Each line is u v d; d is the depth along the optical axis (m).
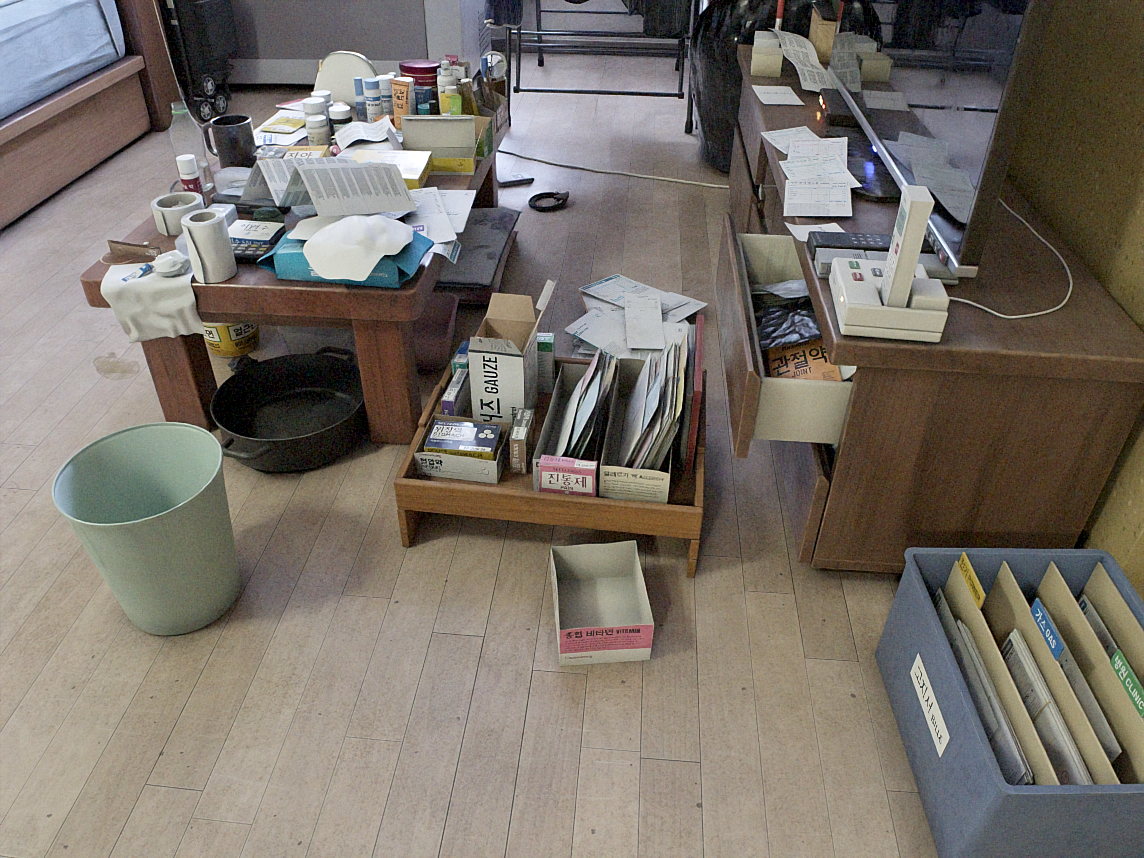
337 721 1.106
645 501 1.277
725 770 1.054
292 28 3.289
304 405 1.668
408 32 3.265
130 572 1.115
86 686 1.141
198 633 1.219
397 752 1.071
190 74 3.133
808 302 1.357
